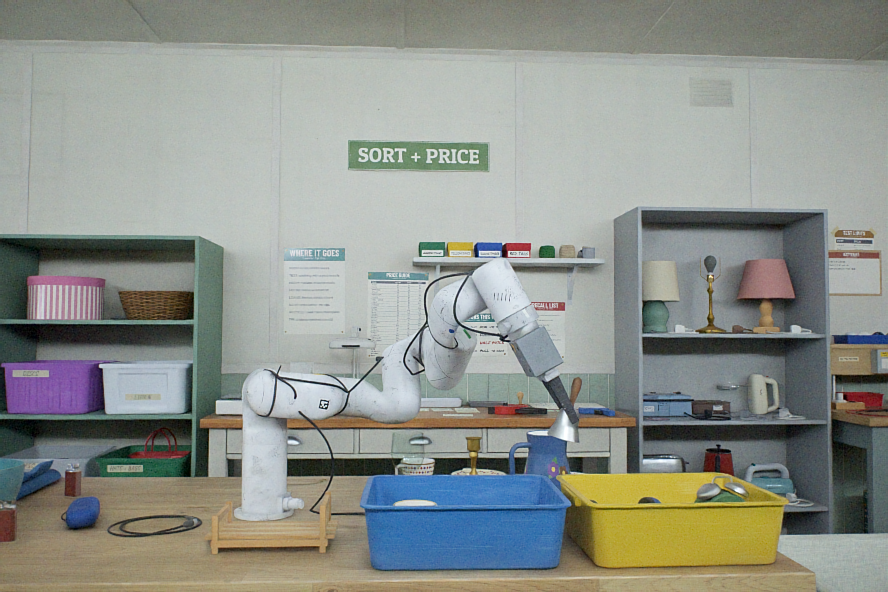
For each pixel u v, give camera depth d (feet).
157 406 10.857
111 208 12.289
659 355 12.646
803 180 12.949
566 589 4.103
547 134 12.738
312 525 4.798
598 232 12.713
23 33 11.921
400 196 12.556
